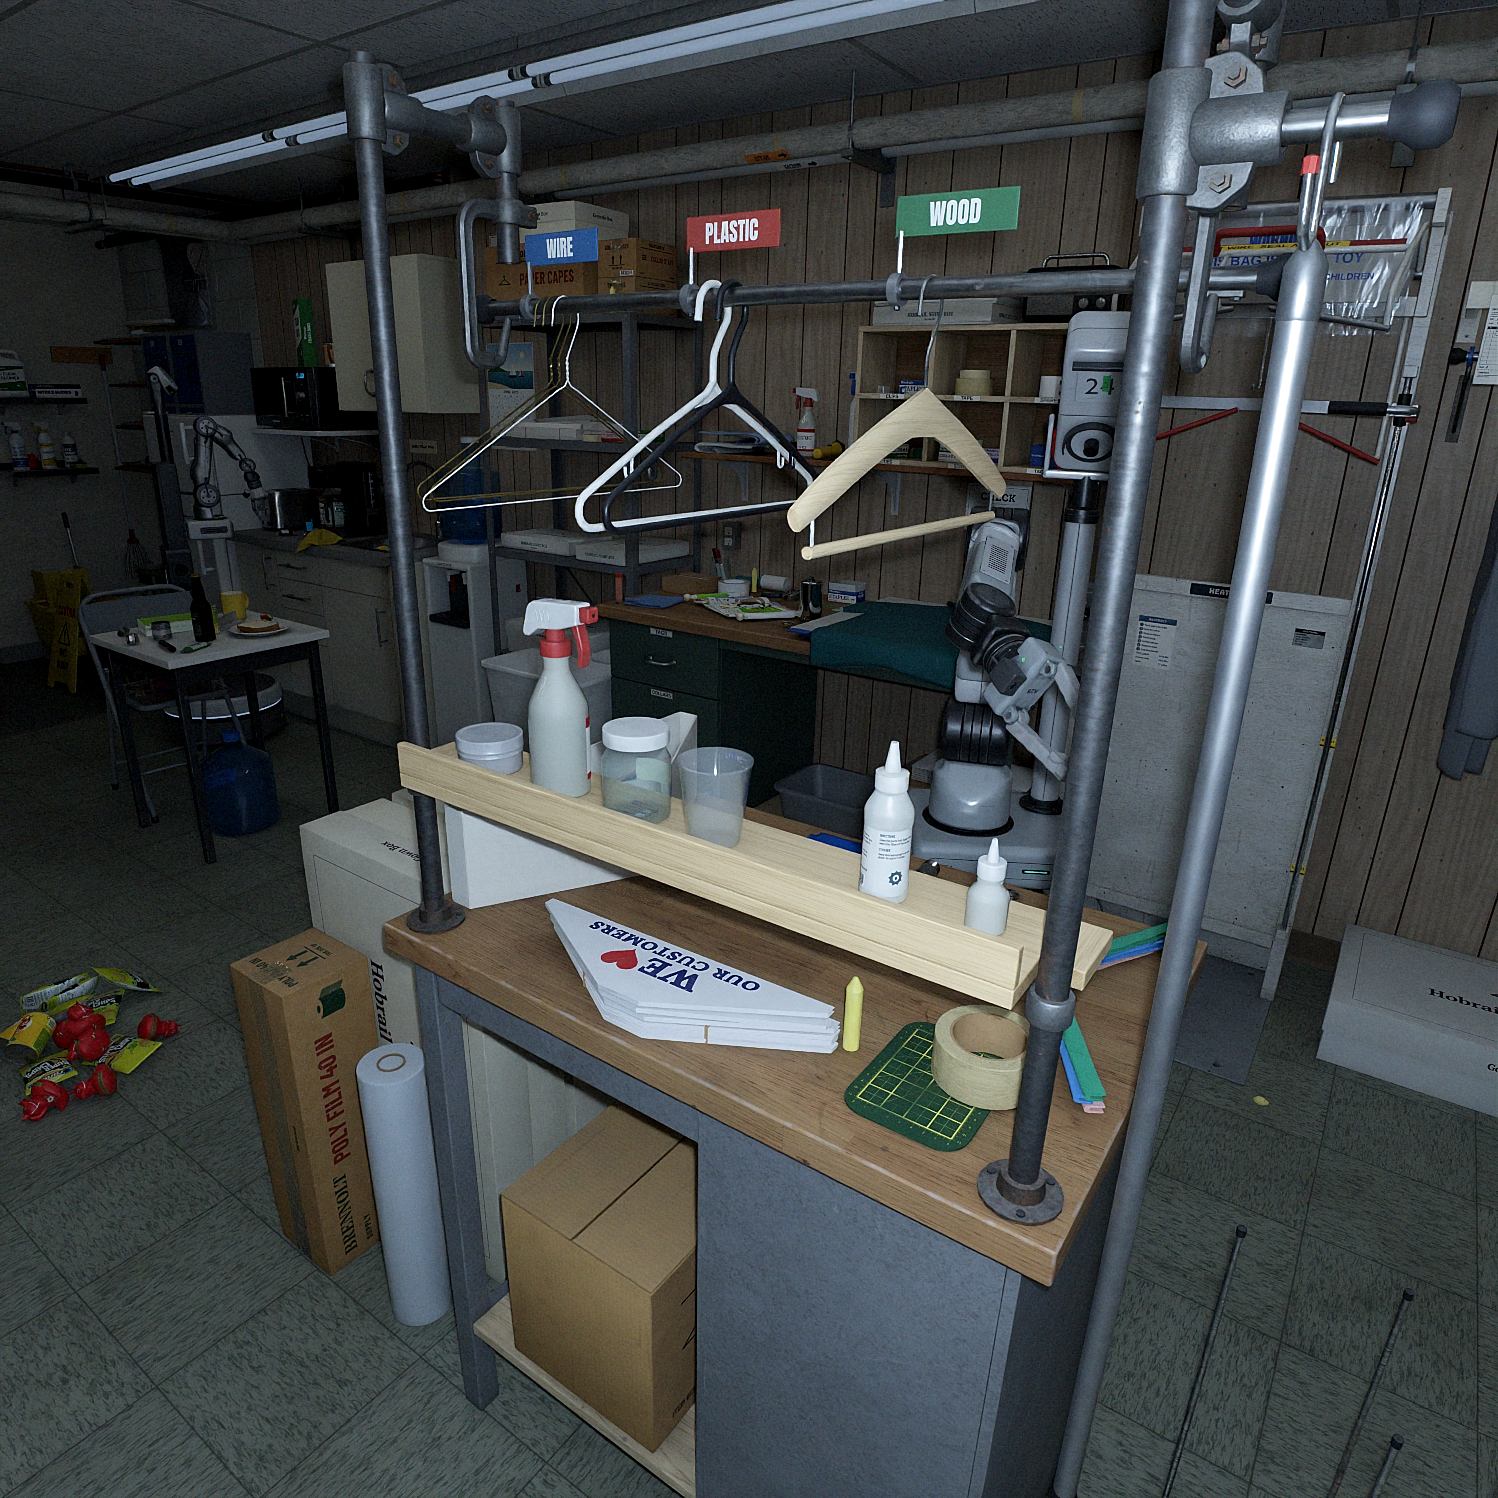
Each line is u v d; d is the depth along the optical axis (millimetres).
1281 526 2650
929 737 3455
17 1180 1985
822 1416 1060
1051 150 2727
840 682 3609
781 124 3165
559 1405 1576
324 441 5035
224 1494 1421
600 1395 1349
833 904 839
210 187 4446
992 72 2726
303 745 4515
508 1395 1590
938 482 3187
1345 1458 1179
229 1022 2522
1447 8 2133
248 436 4718
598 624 3978
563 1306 1340
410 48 2627
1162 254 596
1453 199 2251
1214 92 561
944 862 1694
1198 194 580
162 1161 2054
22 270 5383
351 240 4505
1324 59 2134
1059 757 1126
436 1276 1692
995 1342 887
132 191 4150
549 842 1339
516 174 1126
